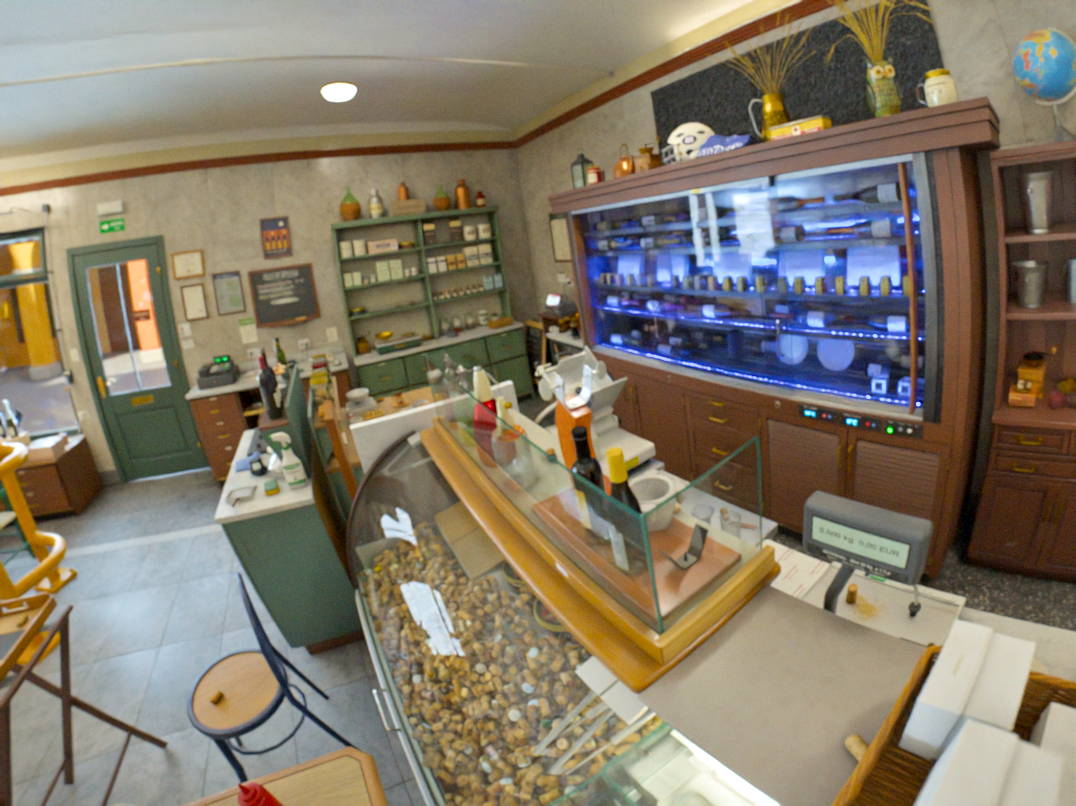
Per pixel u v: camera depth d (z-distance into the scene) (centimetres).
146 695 56.1
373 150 412.9
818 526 58.5
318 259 372.8
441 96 383.5
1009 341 157.0
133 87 175.1
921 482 139.4
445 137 468.0
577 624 59.9
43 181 178.9
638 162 259.5
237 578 81.1
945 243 131.9
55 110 143.0
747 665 47.0
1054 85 115.0
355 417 209.3
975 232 140.2
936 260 136.0
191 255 288.1
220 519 107.0
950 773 11.8
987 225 165.2
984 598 111.8
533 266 522.4
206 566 149.6
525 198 518.2
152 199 263.5
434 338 425.2
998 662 19.6
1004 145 154.7
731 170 197.9
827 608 56.7
